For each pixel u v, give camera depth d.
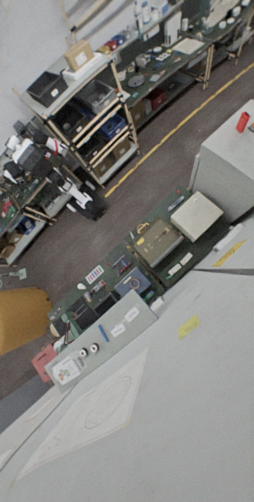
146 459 0.131
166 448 0.131
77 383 0.779
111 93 1.417
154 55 1.801
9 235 2.513
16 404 1.725
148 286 1.386
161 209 1.454
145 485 0.105
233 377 0.159
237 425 0.106
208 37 1.621
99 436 0.223
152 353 0.418
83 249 2.475
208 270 0.780
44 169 1.397
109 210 2.449
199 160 1.045
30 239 2.553
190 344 0.306
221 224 1.294
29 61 1.235
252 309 0.241
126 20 1.406
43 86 1.260
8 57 1.109
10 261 2.622
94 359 0.788
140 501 0.098
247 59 2.184
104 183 2.550
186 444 0.122
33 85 1.198
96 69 1.129
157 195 2.271
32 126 1.782
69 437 0.278
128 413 0.239
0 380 2.618
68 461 0.200
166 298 1.099
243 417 0.109
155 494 0.095
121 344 0.762
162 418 0.179
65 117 1.610
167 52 1.741
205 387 0.177
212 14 1.654
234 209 1.143
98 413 0.309
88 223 2.519
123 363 0.530
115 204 2.436
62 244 2.602
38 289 2.529
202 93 2.319
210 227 1.315
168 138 2.360
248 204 0.972
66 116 1.608
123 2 1.267
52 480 0.180
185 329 0.390
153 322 0.737
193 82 2.398
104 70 1.779
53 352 1.443
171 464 0.110
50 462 0.225
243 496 0.070
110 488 0.121
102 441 0.206
